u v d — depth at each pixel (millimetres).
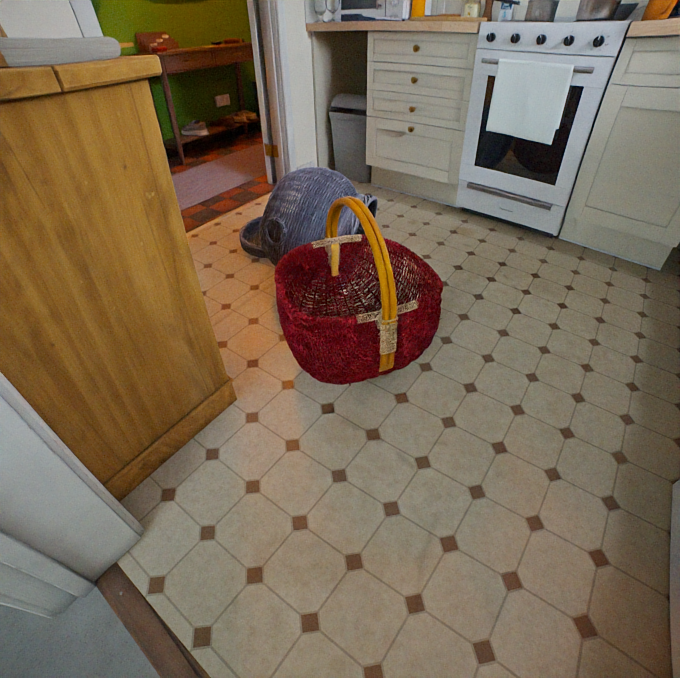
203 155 3041
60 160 528
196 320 894
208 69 2979
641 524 810
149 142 631
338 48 2141
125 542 781
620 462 933
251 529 843
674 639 637
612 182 1531
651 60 1253
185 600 724
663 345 1262
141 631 677
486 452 982
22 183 500
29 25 1076
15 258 528
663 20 1164
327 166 2528
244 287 1565
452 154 1903
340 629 687
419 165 2054
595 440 989
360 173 2391
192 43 2775
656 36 1226
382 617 702
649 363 1198
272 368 1227
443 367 1216
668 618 679
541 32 1365
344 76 2287
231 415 1090
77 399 703
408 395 1136
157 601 720
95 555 720
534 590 724
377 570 772
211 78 3038
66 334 640
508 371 1195
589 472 918
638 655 640
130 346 766
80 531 668
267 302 1486
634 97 1326
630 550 770
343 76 2280
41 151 503
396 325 919
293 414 1092
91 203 592
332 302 1319
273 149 2251
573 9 1671
